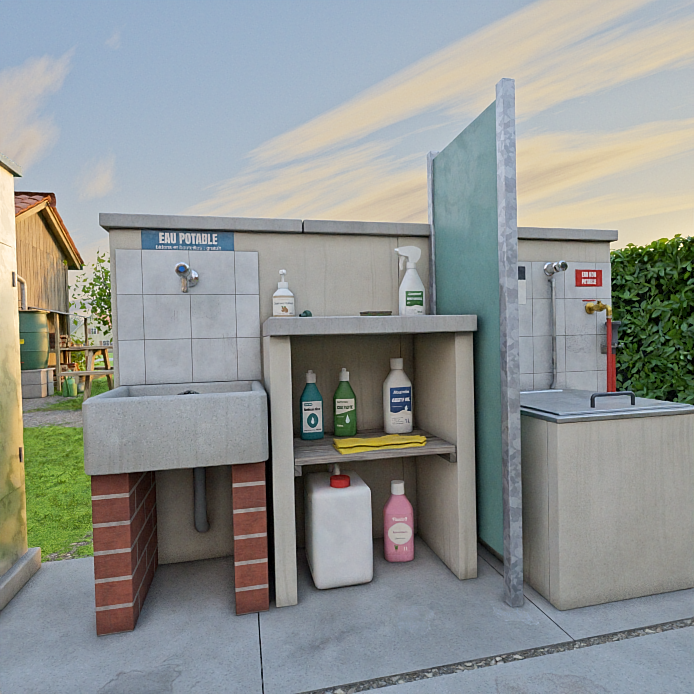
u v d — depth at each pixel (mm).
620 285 2706
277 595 1304
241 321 1616
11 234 1499
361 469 1726
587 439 1265
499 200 1279
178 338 1570
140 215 1525
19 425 1517
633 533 1303
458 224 1543
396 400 1611
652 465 1314
